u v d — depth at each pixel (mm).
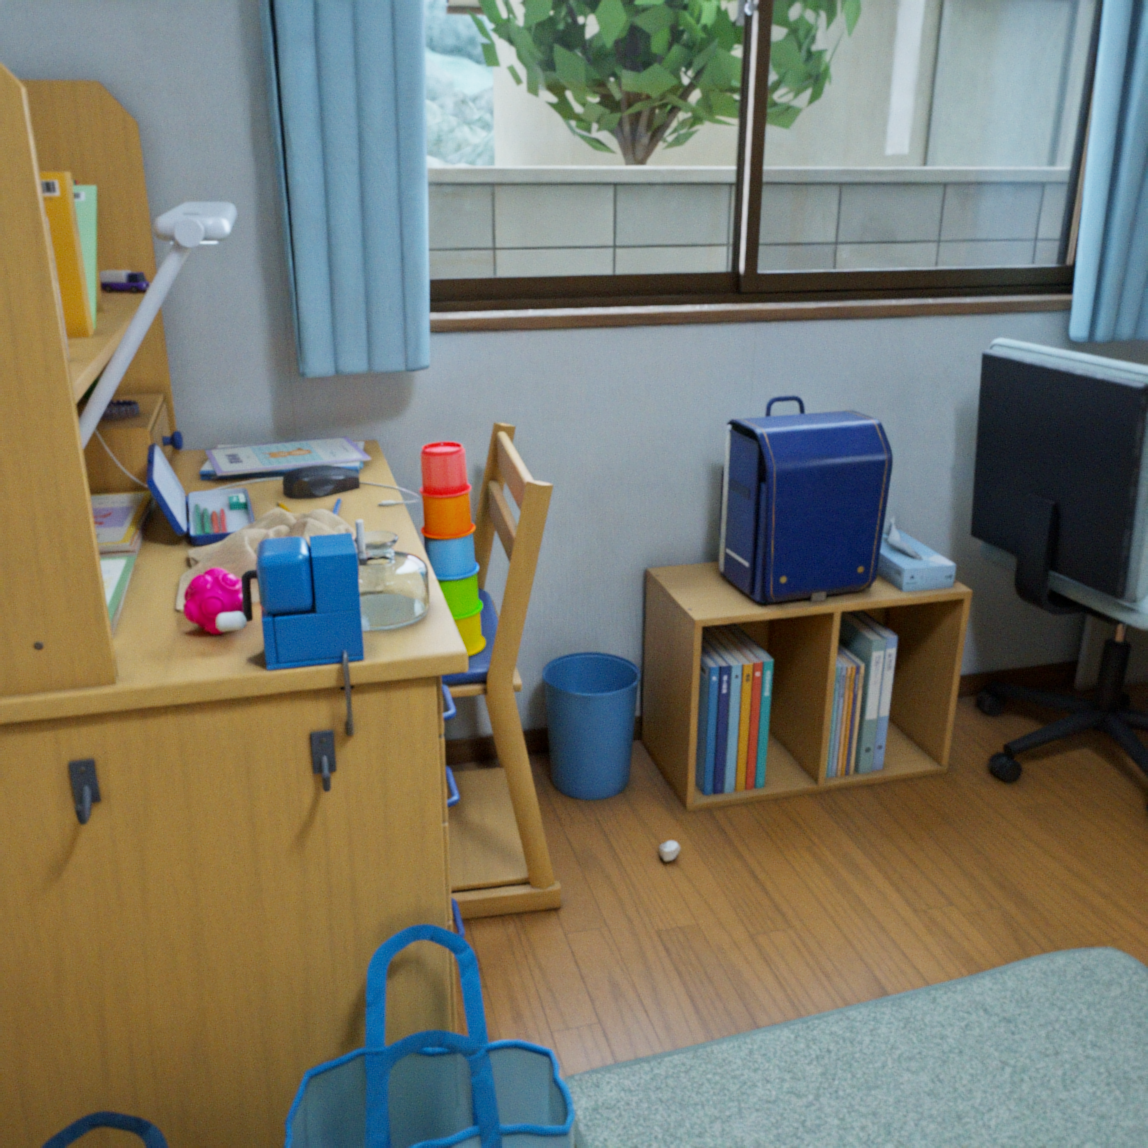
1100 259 2237
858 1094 1534
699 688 2208
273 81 1738
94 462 1674
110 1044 1246
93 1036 1237
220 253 1921
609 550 2312
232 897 1223
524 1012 1690
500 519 1892
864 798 2262
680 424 2257
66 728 1109
